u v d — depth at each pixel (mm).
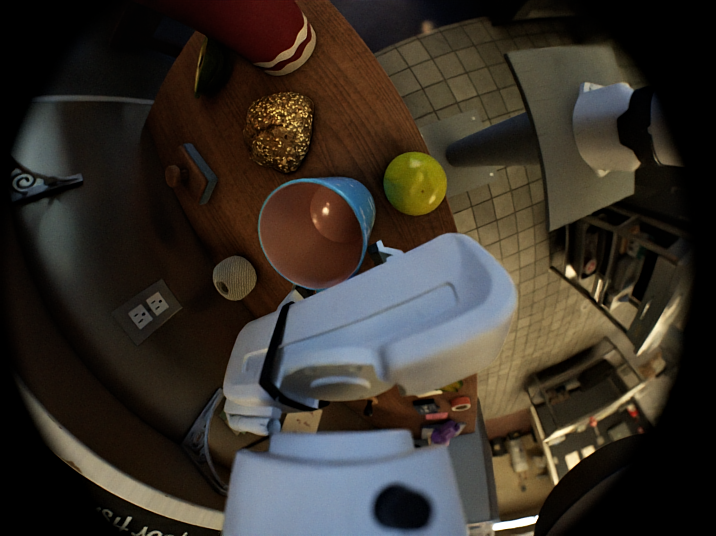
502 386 1677
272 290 345
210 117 208
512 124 289
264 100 163
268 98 162
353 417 566
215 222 303
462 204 950
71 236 97
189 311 273
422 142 180
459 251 85
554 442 756
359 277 116
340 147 204
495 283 56
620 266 313
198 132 224
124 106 165
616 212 362
